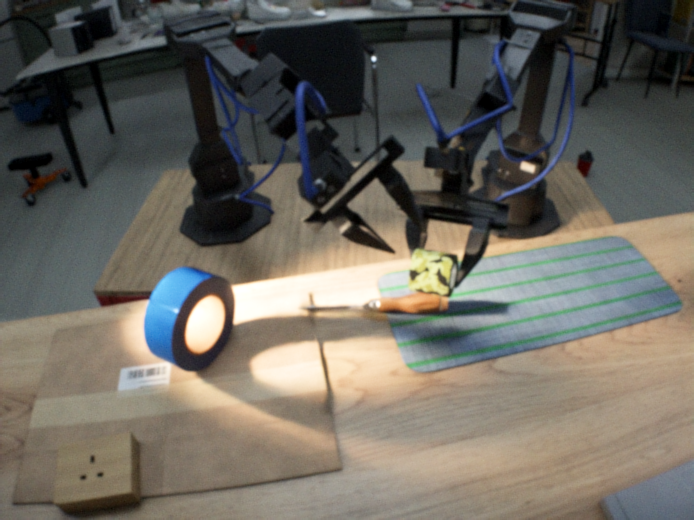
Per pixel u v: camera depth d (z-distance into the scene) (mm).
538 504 451
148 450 516
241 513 462
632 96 3294
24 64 3702
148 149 2823
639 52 3501
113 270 899
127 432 502
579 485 461
